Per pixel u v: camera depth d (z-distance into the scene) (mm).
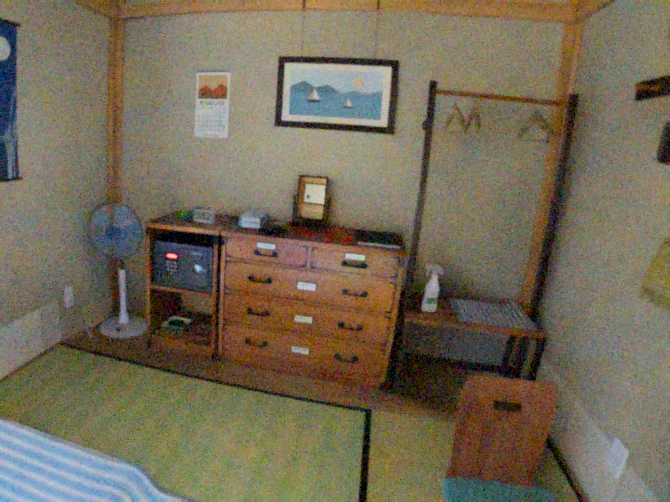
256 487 1443
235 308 2210
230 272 2172
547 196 2026
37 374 2043
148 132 2594
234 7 2254
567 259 1796
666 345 1104
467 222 2189
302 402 1983
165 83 2492
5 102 1788
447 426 1805
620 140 1437
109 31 2443
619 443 1233
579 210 1724
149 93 2535
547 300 1960
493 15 1900
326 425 1814
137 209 2735
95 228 2387
